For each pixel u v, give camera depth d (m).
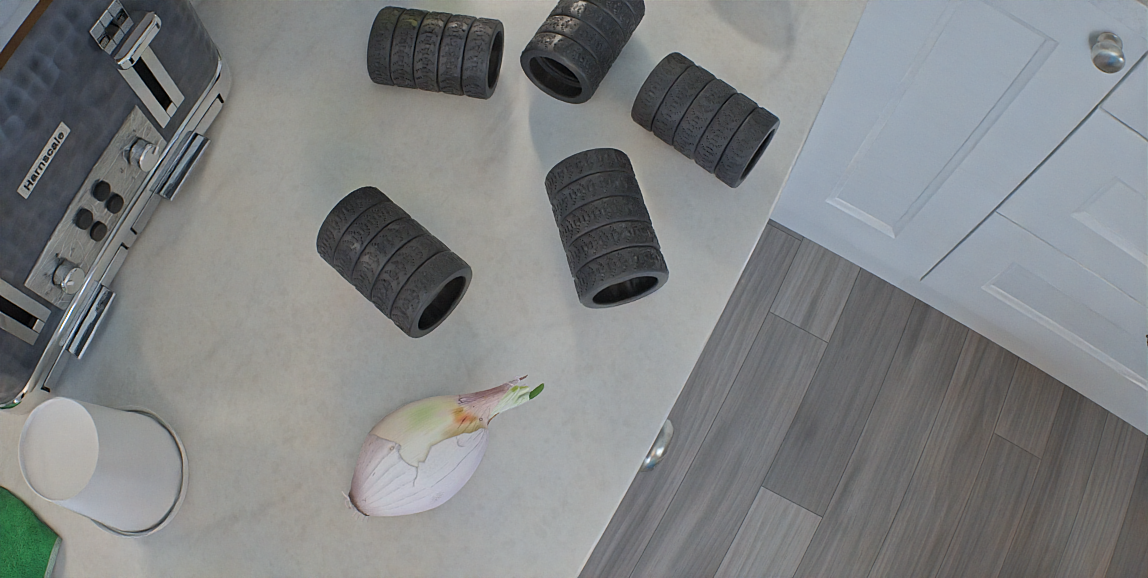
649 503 1.346
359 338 0.504
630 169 0.496
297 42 0.583
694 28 0.582
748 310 1.460
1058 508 1.313
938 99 0.943
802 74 0.568
